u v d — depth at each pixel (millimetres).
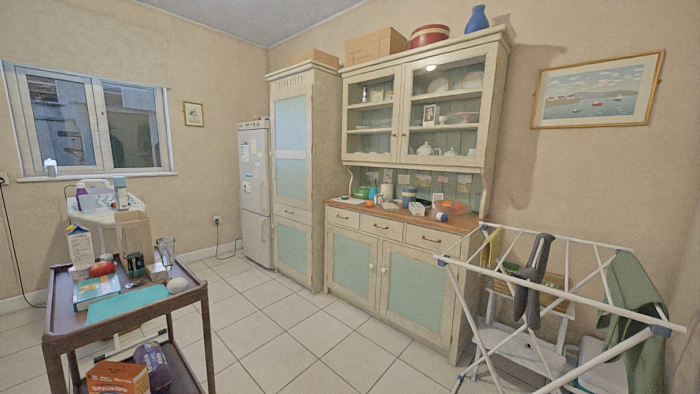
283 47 3019
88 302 872
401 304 1747
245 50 3033
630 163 1266
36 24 1839
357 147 2324
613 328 716
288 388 1371
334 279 2189
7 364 1485
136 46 2260
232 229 3209
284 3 2259
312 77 1953
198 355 1578
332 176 2241
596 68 1305
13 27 1767
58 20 1912
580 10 1322
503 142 1620
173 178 2653
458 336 1492
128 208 1559
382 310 1857
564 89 1396
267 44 3141
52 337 651
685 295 1103
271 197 2541
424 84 1890
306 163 2090
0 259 1890
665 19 1145
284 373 1463
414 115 1971
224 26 2704
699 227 1088
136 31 2247
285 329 1823
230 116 3005
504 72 1522
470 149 1577
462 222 1504
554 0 1385
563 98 1403
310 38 2694
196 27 2628
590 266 1409
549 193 1494
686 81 1126
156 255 1319
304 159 2098
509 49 1506
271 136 2389
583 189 1392
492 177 1658
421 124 1941
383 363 1546
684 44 1119
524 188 1573
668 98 1165
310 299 2198
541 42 1441
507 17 1533
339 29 2416
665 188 1200
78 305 855
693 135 1130
